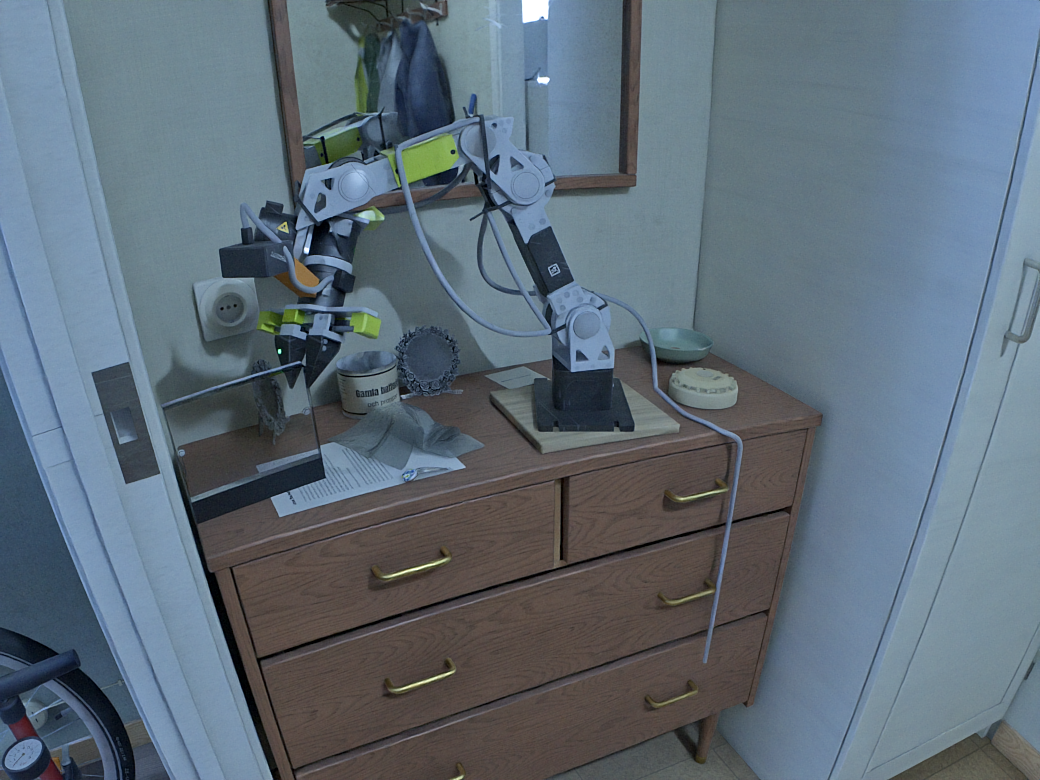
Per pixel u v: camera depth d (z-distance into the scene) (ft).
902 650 3.897
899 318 2.967
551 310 3.058
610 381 3.237
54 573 4.579
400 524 3.003
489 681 3.784
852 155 2.785
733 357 4.094
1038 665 4.890
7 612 4.578
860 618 3.918
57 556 4.518
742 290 3.801
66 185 1.560
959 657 4.287
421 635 3.418
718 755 5.505
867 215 2.870
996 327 2.612
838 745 4.424
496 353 3.946
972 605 3.954
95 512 2.144
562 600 3.641
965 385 2.805
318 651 3.231
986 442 3.064
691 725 5.721
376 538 2.998
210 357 3.326
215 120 2.629
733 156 3.412
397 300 3.531
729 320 3.996
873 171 2.731
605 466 3.217
